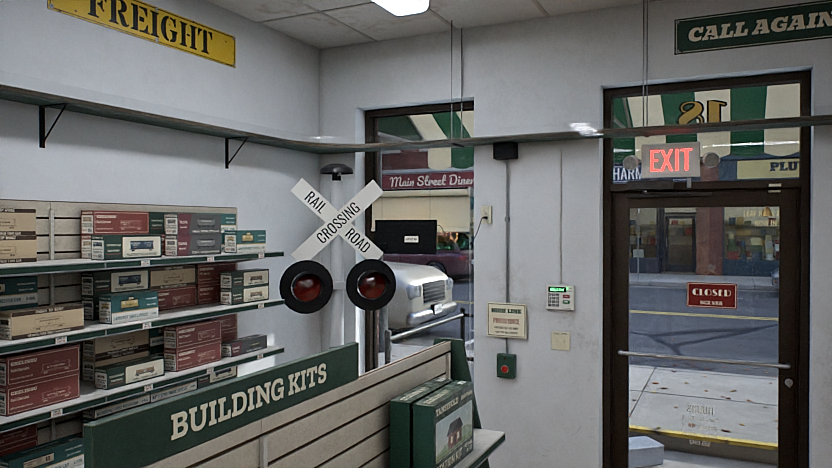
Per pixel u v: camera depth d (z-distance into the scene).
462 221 4.384
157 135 3.402
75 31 2.975
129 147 3.244
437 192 4.419
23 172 2.760
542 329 4.042
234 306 3.453
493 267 4.177
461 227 4.387
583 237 3.926
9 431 2.593
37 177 2.815
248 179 4.044
